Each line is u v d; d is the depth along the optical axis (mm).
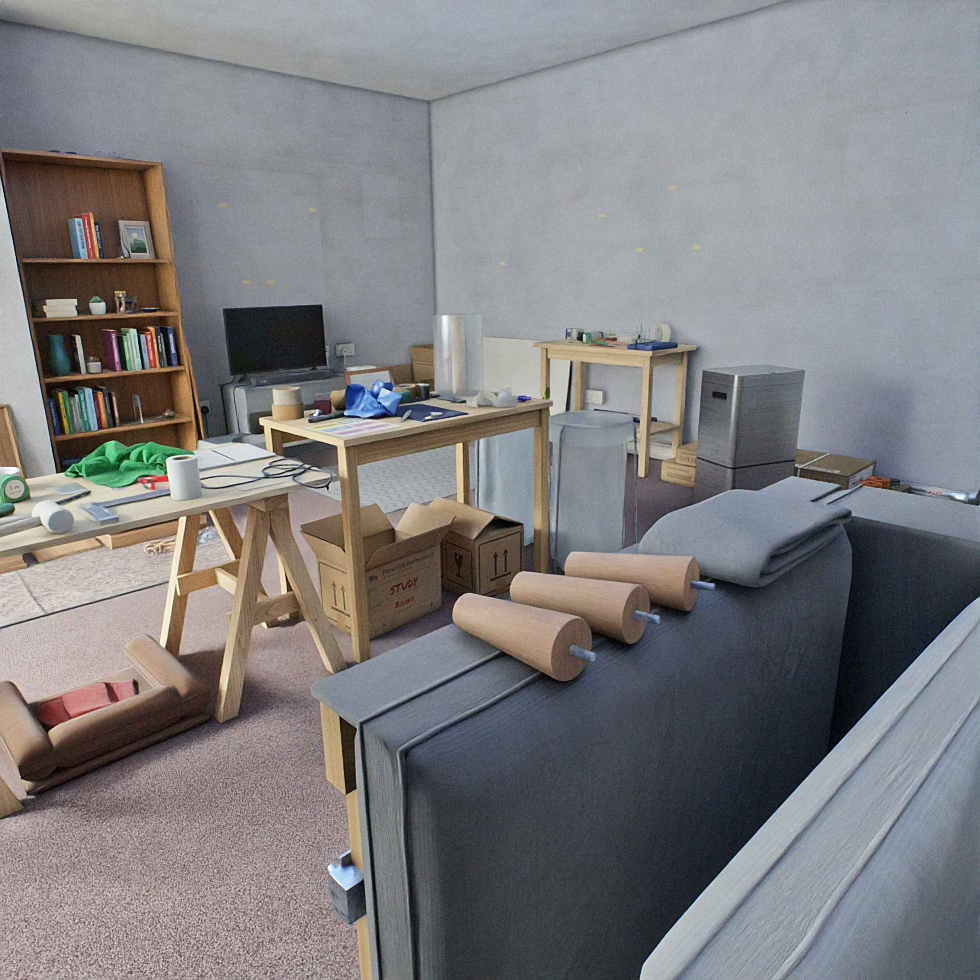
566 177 4825
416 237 5759
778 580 821
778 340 4029
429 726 534
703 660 700
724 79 3947
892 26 3348
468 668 609
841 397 3849
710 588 697
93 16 3695
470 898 530
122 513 1708
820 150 3675
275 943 1326
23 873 1492
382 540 2714
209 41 4110
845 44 3499
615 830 635
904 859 468
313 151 5027
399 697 579
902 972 466
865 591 986
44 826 1620
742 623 751
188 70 4379
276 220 4940
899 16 3321
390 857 551
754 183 3946
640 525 3493
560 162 4835
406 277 5767
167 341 4391
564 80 4681
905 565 942
